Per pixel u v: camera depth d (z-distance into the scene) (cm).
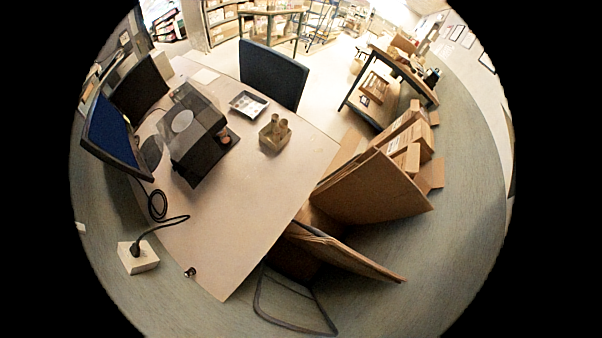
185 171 34.4
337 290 58.7
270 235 36.2
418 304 15.2
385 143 106.4
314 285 80.5
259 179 40.8
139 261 12.2
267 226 36.9
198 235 32.6
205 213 35.2
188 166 28.4
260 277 54.1
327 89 161.8
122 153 15.7
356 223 90.0
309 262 94.8
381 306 28.3
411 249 38.7
